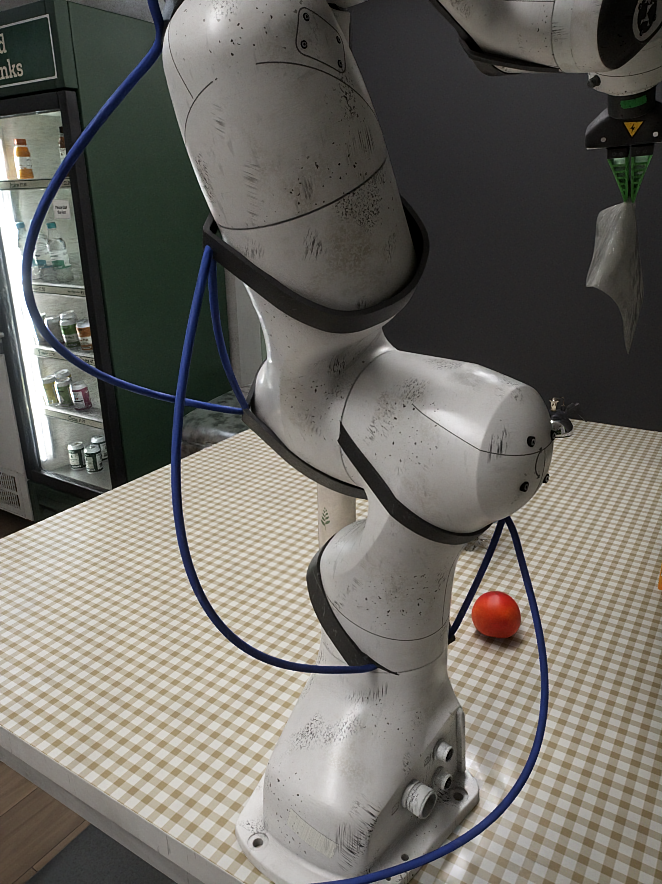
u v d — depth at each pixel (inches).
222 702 27.88
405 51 60.65
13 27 82.65
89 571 37.95
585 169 55.64
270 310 16.27
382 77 62.47
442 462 16.96
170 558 39.19
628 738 25.69
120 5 106.82
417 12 59.11
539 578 36.51
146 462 102.41
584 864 20.89
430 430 17.07
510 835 21.87
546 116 56.04
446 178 62.04
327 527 37.60
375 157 14.50
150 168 93.40
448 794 22.93
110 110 15.10
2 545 41.00
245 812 22.44
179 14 13.06
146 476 50.94
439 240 64.15
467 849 21.43
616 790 23.46
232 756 25.16
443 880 20.47
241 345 113.71
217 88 12.89
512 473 16.69
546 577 36.60
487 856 21.19
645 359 57.46
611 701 27.58
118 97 15.02
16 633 32.58
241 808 23.01
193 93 13.19
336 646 21.53
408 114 62.19
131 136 89.89
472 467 16.56
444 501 17.49
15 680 29.37
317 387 18.67
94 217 87.50
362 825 19.76
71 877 47.90
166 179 96.08
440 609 21.04
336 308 15.58
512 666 29.72
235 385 20.22
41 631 32.70
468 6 24.31
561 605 34.08
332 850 20.03
